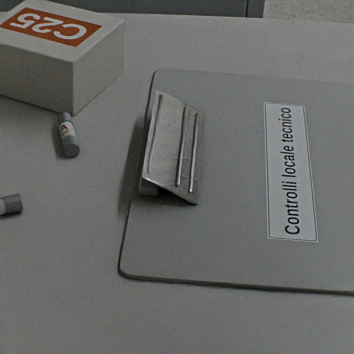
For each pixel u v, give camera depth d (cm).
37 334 41.2
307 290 44.5
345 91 61.4
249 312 43.2
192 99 59.3
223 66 64.0
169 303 43.5
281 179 52.1
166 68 62.7
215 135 55.8
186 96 59.6
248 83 61.5
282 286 44.5
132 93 60.2
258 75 63.1
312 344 41.5
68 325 41.8
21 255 45.9
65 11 60.6
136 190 50.6
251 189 51.2
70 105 56.7
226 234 47.7
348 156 54.5
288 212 49.5
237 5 89.2
